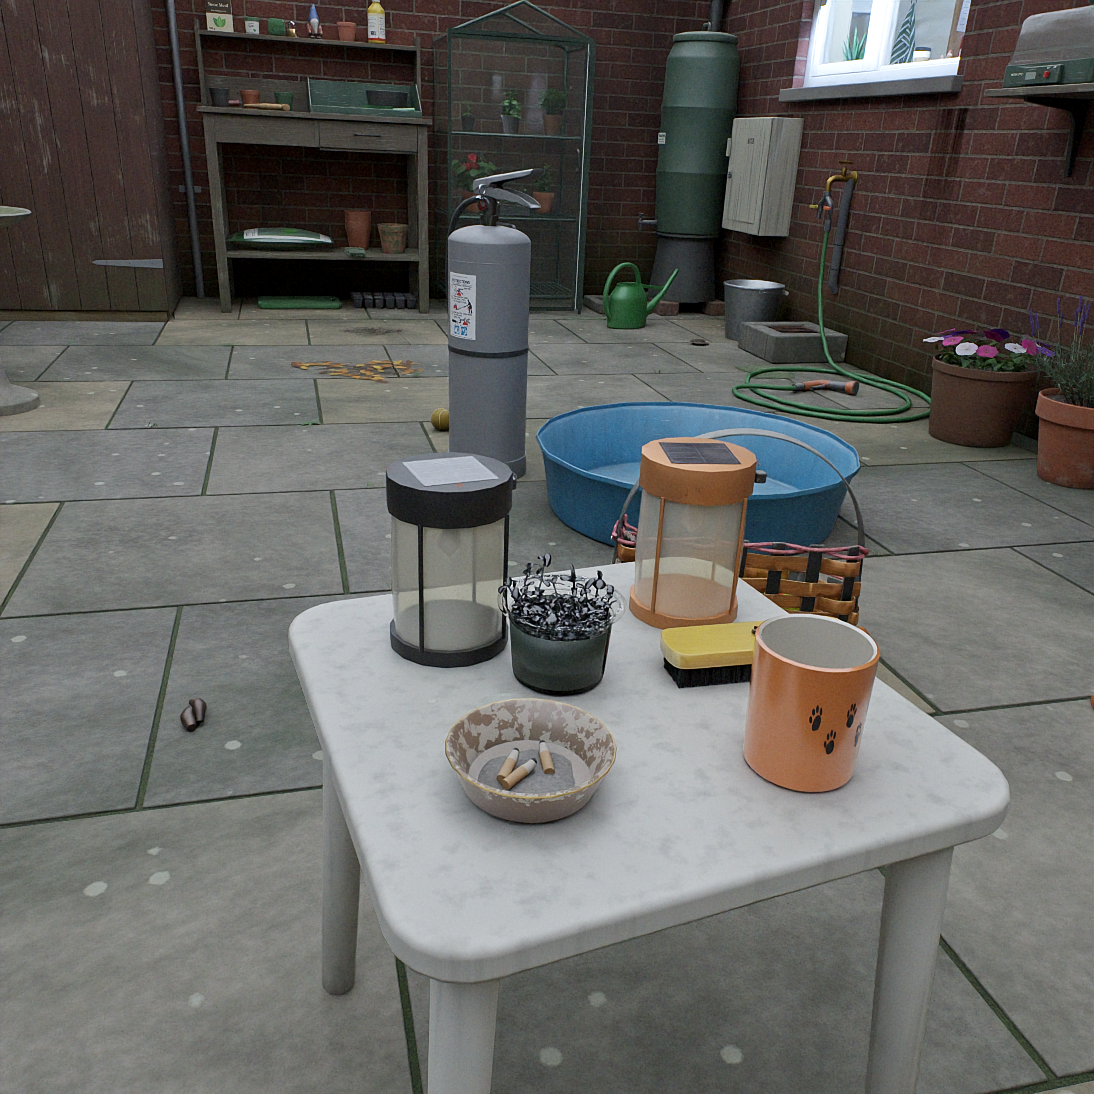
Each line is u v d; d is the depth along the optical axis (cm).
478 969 51.1
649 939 108.4
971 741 148.1
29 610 174.5
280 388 330.5
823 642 67.6
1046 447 267.2
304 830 122.8
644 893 55.1
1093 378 260.7
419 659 77.5
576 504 215.6
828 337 406.1
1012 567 212.3
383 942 106.5
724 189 497.4
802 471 251.5
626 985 102.4
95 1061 92.1
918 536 227.1
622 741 69.0
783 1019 99.4
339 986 99.3
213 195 438.6
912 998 72.9
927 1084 93.5
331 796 89.2
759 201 445.2
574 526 219.7
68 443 264.4
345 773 64.2
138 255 416.5
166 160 458.3
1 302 410.6
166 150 461.2
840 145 408.3
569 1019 98.2
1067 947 110.5
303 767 134.9
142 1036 94.7
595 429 259.5
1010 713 156.2
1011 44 312.3
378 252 482.8
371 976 102.2
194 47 456.6
